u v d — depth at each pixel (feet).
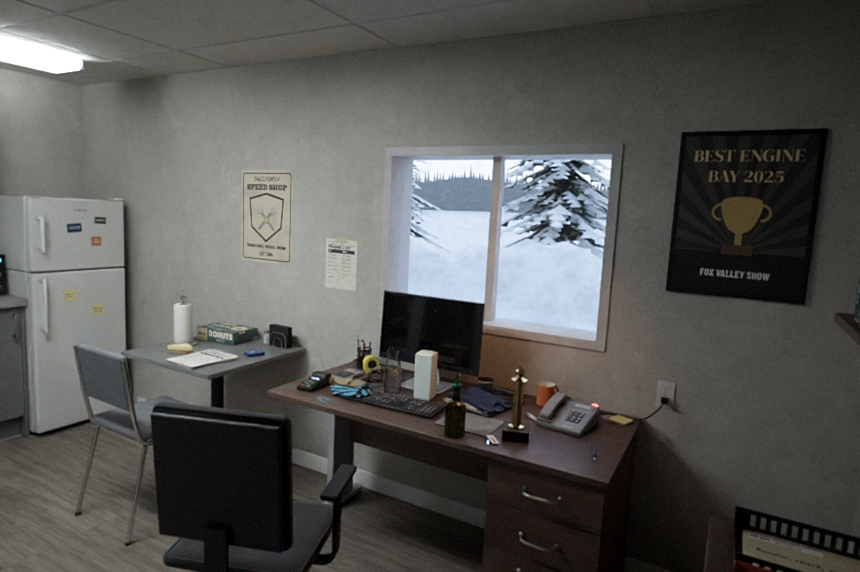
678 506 7.725
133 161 13.020
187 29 8.848
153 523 8.909
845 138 6.479
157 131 12.506
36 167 13.104
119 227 12.774
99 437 11.994
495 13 7.499
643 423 7.862
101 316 12.621
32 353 11.542
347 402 7.875
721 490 7.440
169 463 5.342
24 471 10.373
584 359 8.197
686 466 7.630
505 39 8.379
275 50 9.811
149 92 12.529
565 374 8.357
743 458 7.279
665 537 7.845
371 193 9.805
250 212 11.284
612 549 6.819
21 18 8.702
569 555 6.175
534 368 8.590
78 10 8.214
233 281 11.707
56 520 8.863
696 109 7.208
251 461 5.181
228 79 11.285
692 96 7.218
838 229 6.583
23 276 11.460
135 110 12.826
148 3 7.757
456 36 8.551
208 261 12.036
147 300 13.201
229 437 5.169
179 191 12.310
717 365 7.338
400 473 10.004
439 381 8.880
